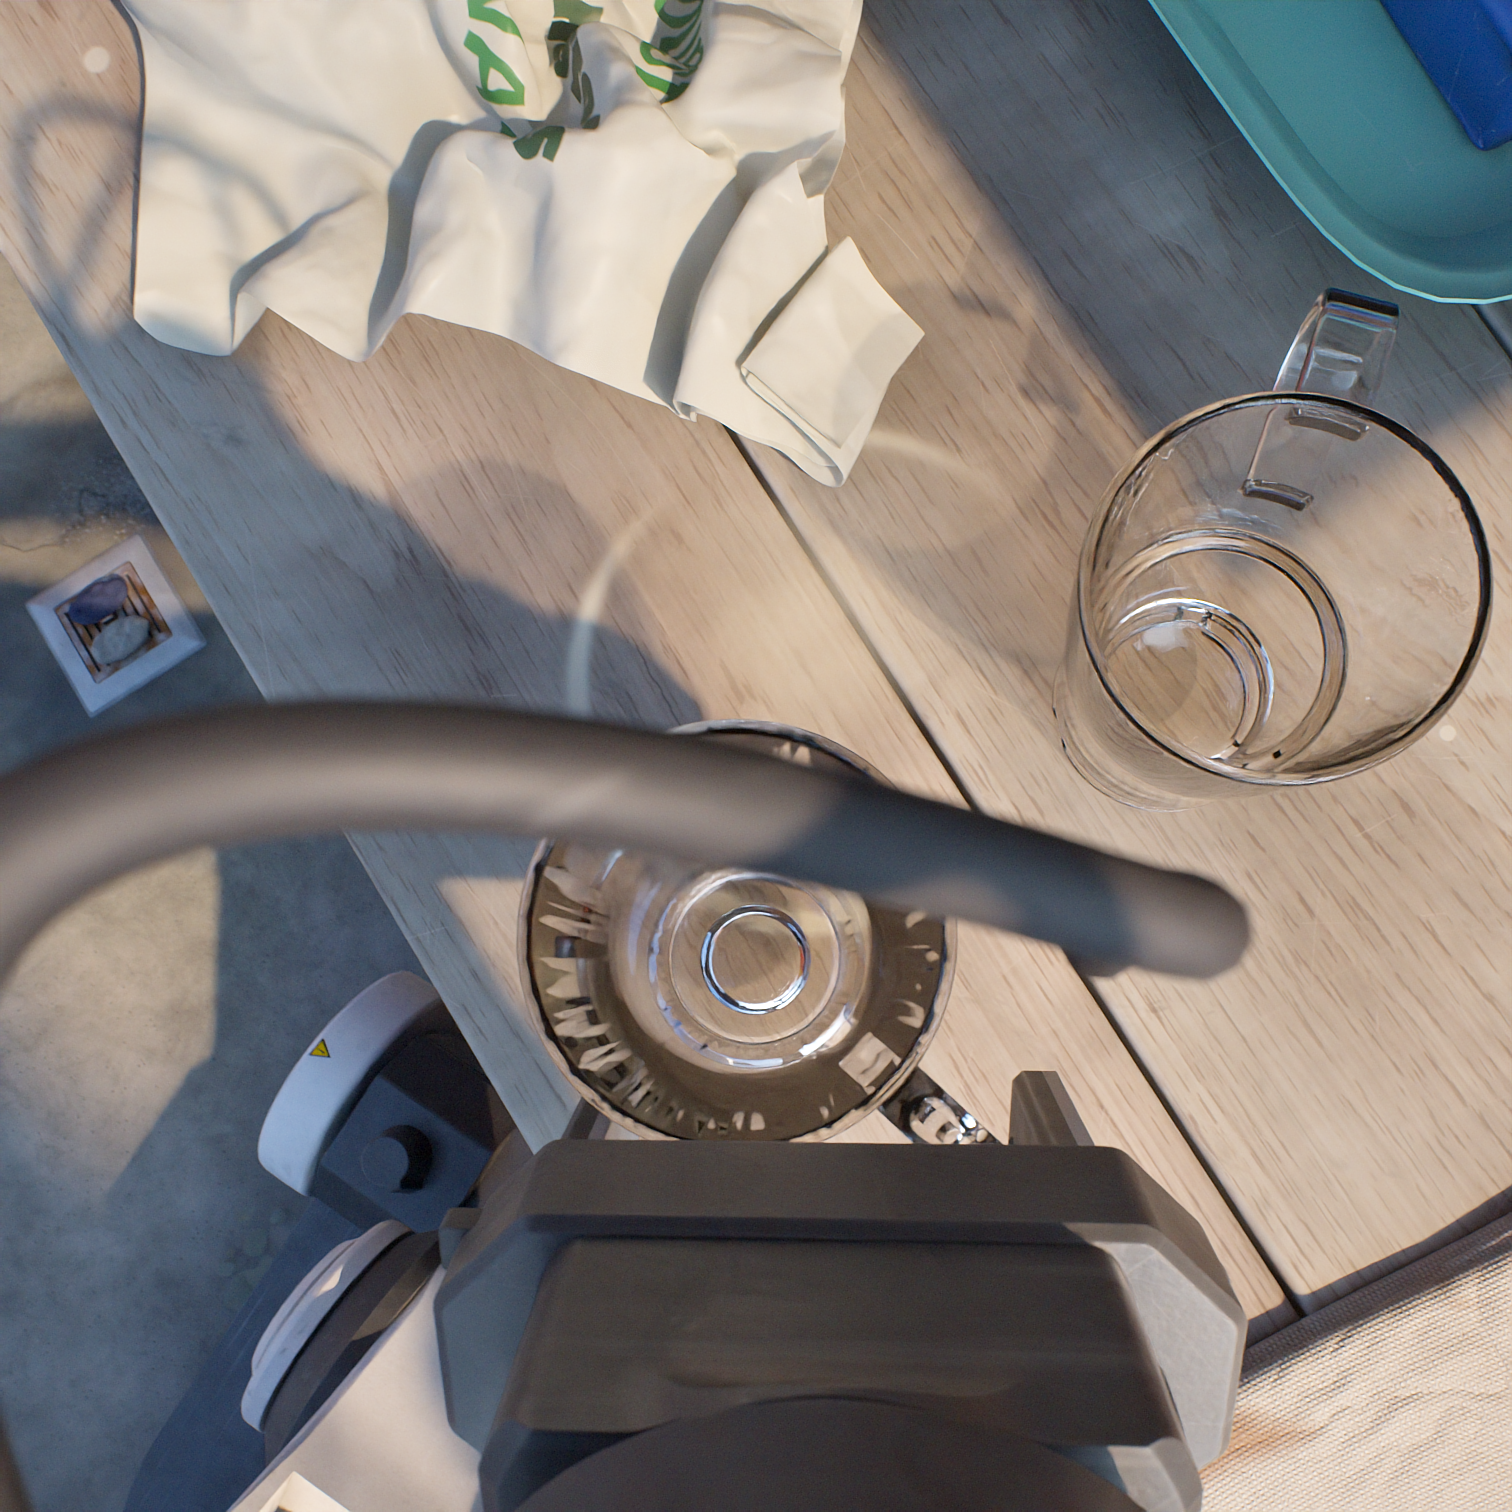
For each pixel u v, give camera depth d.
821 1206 0.187
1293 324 0.354
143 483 0.379
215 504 0.377
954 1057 0.350
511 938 0.362
